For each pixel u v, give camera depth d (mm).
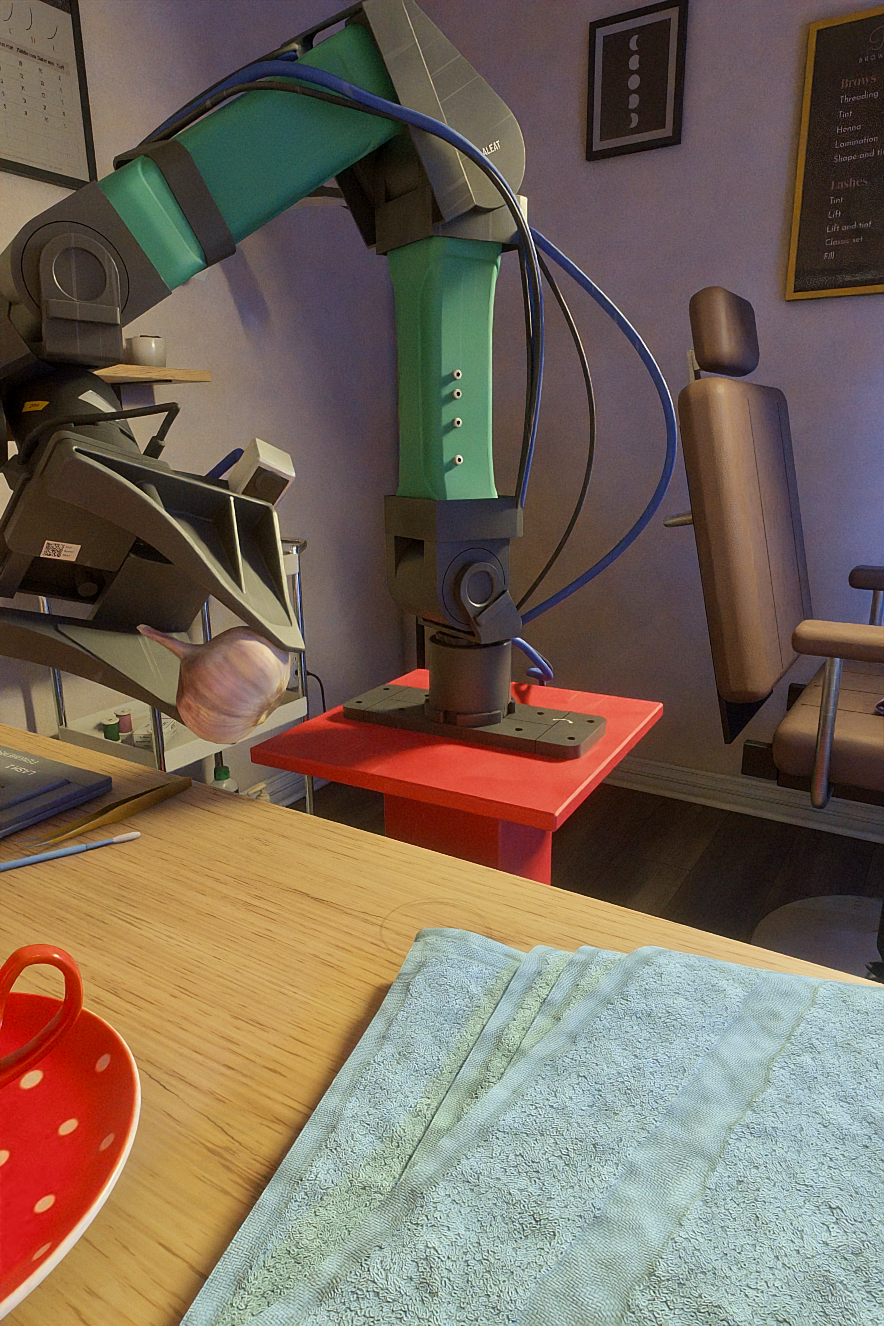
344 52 449
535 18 2136
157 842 478
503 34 2188
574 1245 204
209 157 428
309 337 2259
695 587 2262
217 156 430
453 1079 273
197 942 383
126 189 402
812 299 1953
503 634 588
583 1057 266
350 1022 330
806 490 2058
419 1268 199
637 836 2184
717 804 2345
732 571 1355
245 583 371
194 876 441
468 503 552
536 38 2146
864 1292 192
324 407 2347
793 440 2047
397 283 542
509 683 622
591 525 2379
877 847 2111
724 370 1457
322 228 2245
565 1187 220
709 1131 237
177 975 360
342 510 2473
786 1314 188
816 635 1216
